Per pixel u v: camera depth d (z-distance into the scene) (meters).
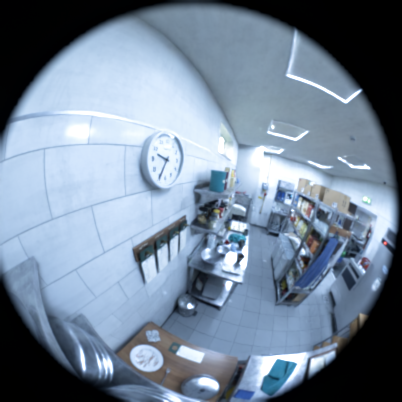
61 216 0.196
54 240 0.171
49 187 0.147
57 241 0.181
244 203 2.852
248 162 3.074
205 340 0.878
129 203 0.450
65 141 0.154
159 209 0.645
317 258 0.808
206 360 0.349
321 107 0.343
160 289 0.830
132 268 0.519
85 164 0.242
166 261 0.767
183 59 0.354
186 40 0.188
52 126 0.093
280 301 1.196
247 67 0.373
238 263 1.279
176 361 0.330
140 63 0.203
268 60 0.222
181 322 1.140
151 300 0.726
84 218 0.275
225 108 1.172
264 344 0.649
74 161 0.205
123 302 0.458
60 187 0.182
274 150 2.664
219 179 0.907
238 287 1.779
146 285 0.648
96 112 0.204
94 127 0.221
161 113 0.453
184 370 0.255
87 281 0.276
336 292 0.688
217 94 0.872
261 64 0.289
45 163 0.117
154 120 0.436
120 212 0.415
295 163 2.923
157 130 0.469
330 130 0.529
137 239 0.530
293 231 3.503
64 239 0.206
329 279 1.256
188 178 0.864
